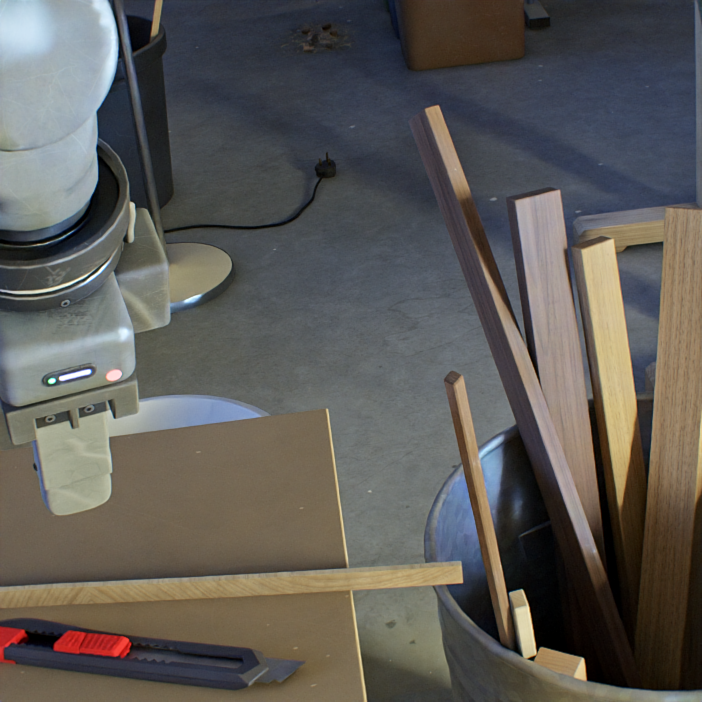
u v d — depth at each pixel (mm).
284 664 740
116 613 796
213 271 3070
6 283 480
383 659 2043
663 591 1520
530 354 1491
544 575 1610
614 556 1631
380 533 2292
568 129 3585
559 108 3707
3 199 464
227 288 3050
